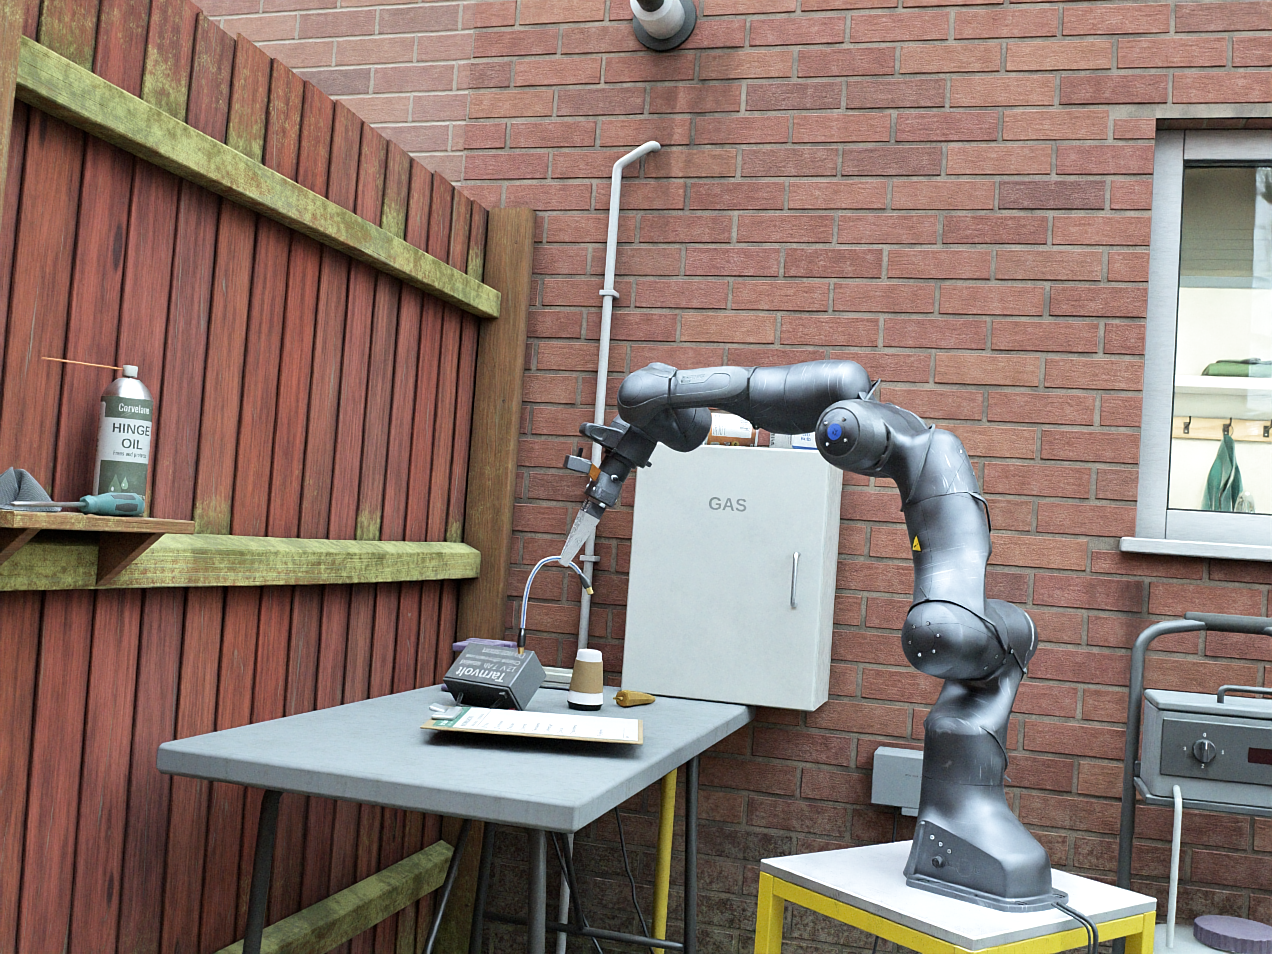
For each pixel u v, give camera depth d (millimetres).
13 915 1599
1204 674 2476
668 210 2845
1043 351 2601
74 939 1702
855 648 2670
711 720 2268
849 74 2746
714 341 2795
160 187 1798
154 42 1757
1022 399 2605
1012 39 2655
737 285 2788
